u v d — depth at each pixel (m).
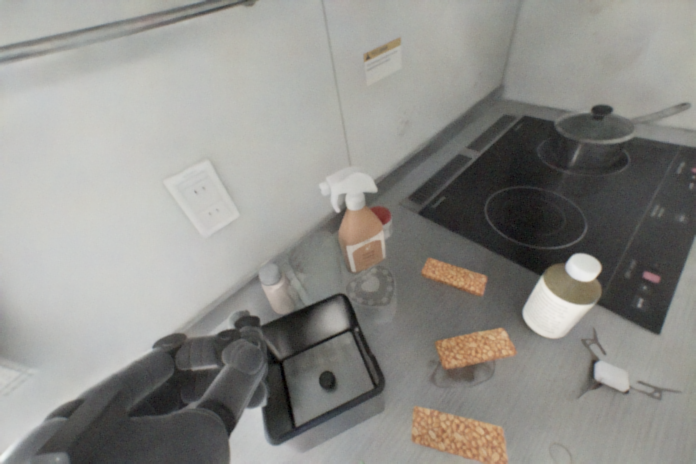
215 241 0.507
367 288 0.525
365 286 0.529
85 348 0.433
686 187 0.655
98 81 0.320
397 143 0.763
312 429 0.357
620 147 0.695
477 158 0.842
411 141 0.806
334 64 0.521
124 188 0.378
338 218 0.703
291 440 0.353
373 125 0.666
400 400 0.444
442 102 0.831
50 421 0.157
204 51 0.375
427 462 0.390
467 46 0.797
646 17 0.743
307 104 0.518
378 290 0.520
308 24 0.456
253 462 0.417
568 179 0.727
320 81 0.516
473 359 0.457
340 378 0.471
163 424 0.155
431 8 0.634
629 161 0.742
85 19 0.296
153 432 0.150
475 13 0.757
